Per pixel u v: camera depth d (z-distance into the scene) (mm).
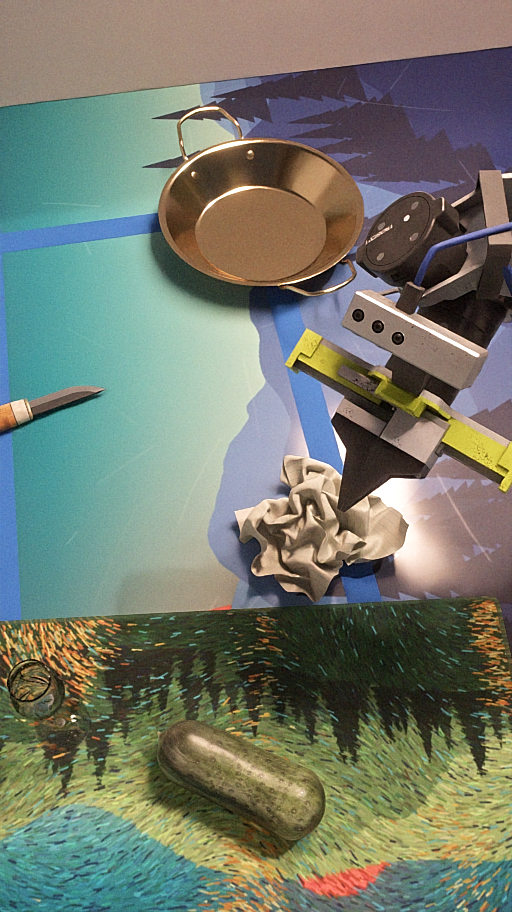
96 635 790
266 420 911
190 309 987
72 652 782
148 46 1127
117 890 685
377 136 1135
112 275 1012
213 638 789
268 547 830
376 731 748
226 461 886
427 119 1152
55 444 896
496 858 698
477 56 1219
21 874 691
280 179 1079
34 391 929
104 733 746
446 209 558
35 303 991
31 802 718
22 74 1127
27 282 1007
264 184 1084
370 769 732
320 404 922
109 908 679
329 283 1007
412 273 572
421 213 570
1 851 699
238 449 893
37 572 824
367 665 777
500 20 1191
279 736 745
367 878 690
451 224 562
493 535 845
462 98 1174
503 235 535
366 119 1152
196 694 763
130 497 865
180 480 875
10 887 686
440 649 785
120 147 1123
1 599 810
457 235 579
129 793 722
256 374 941
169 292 1000
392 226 588
